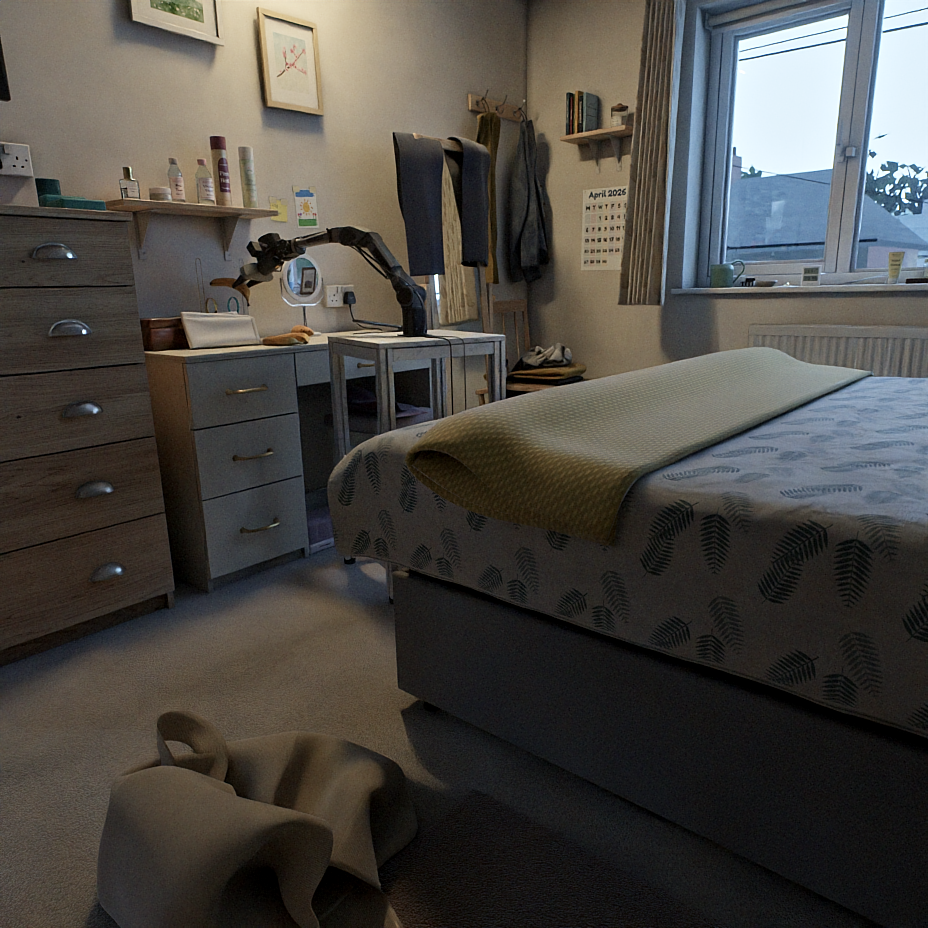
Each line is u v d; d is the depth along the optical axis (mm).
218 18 2487
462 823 1293
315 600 2247
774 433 1423
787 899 1133
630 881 1161
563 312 3948
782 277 3336
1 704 1725
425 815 1326
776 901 1130
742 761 1127
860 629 922
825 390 1846
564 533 1176
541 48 3727
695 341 3498
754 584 1003
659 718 1211
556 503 1136
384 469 1443
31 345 1809
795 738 1063
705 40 3304
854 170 3070
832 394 1867
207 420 2209
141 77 2352
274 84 2688
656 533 1070
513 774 1430
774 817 1111
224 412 2249
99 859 1134
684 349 3542
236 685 1777
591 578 1173
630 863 1208
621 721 1264
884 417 1546
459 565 1371
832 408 1666
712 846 1240
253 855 1100
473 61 3495
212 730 1345
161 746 1277
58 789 1425
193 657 1918
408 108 3225
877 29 2946
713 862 1206
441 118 3386
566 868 1189
